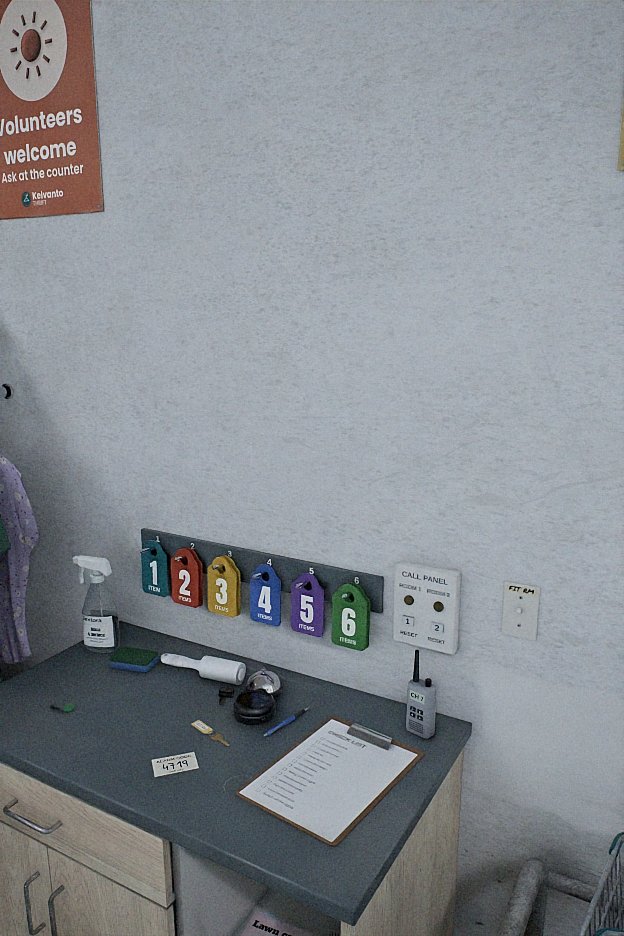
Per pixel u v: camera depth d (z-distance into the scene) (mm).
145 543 1923
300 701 1645
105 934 1424
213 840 1224
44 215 1877
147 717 1583
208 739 1504
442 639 1524
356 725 1522
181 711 1606
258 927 1534
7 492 1848
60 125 1788
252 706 1557
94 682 1727
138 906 1350
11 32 1806
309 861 1178
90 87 1718
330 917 1561
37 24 1760
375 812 1290
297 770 1398
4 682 1726
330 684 1716
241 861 1183
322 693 1678
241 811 1293
